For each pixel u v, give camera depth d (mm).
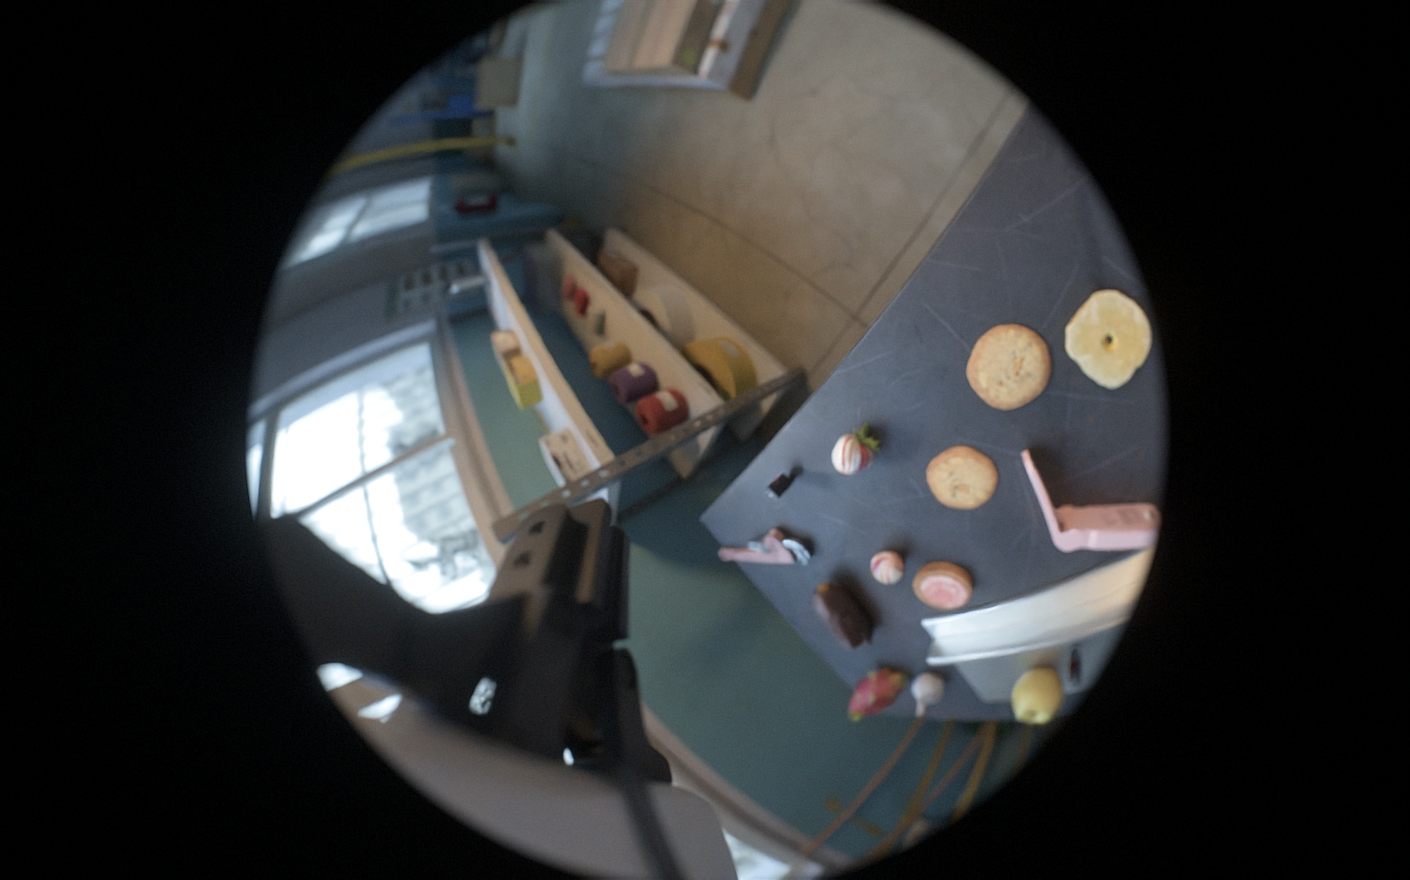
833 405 293
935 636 270
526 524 67
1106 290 73
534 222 1945
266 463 435
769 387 1003
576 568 58
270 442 487
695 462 1070
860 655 416
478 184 2558
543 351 751
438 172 3219
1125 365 74
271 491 425
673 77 633
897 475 266
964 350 178
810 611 476
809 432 331
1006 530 188
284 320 661
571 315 1417
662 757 52
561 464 666
